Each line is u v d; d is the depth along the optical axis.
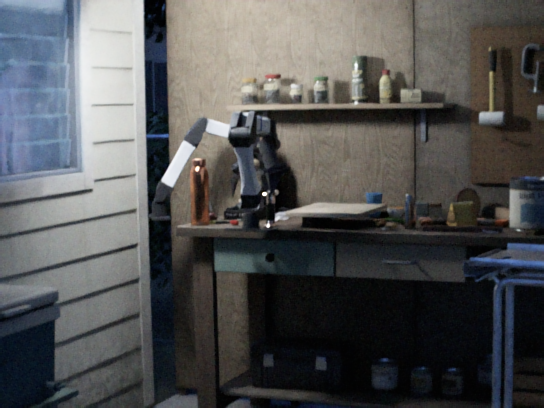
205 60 4.995
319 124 4.837
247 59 4.922
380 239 4.129
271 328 5.036
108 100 4.603
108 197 4.637
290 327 5.002
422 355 4.794
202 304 4.484
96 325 4.570
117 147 4.698
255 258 4.351
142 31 4.840
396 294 4.804
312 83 4.826
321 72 4.805
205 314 4.484
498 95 4.516
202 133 4.686
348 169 4.814
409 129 4.695
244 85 4.942
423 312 4.770
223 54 4.960
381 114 4.732
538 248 3.339
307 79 4.832
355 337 4.895
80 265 4.452
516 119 4.501
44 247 4.201
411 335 4.801
